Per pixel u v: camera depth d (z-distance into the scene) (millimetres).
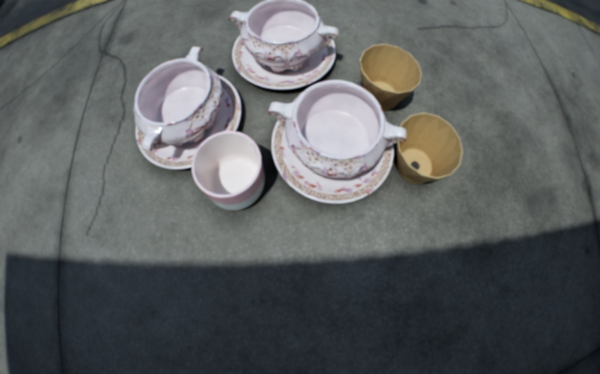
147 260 678
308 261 678
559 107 819
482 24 932
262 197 725
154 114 741
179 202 723
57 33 971
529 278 644
